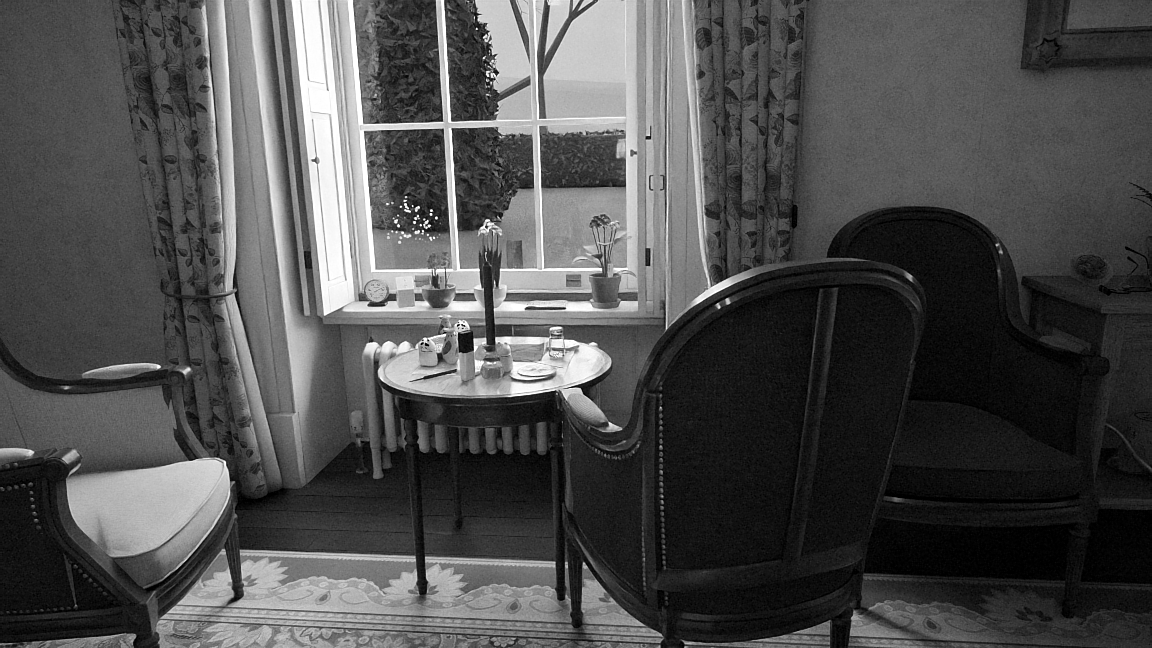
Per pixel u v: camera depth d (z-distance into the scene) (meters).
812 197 2.280
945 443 1.820
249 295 2.527
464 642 1.792
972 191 2.226
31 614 1.398
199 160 2.290
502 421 1.787
